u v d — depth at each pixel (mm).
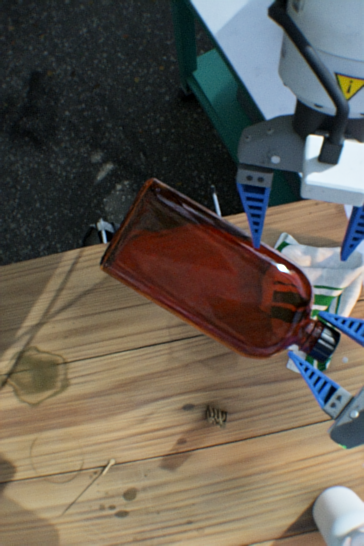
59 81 1835
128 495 888
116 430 896
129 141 1810
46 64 1842
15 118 1832
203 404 894
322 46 331
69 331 911
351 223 458
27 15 1859
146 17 1840
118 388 901
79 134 1819
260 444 886
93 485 891
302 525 873
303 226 908
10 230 1805
